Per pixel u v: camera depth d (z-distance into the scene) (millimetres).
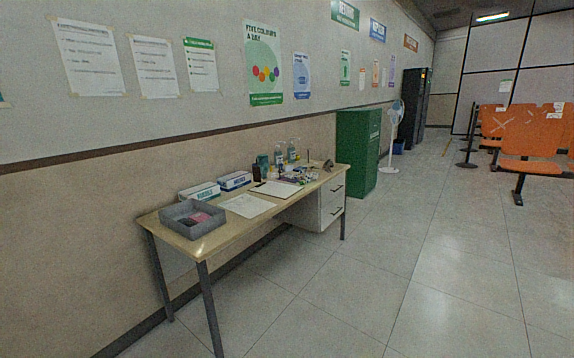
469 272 1768
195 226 1037
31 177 956
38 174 971
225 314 1543
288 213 1981
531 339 1281
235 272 1915
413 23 5243
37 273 1015
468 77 6321
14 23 861
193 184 1543
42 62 930
